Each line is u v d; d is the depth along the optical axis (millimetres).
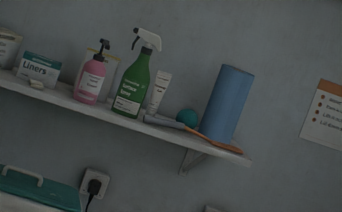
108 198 3141
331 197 3253
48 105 3050
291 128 3181
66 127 3073
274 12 3093
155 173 3146
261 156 3186
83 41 3025
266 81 3136
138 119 2875
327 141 3207
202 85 3108
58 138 3077
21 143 3063
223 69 2970
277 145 3186
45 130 3066
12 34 2861
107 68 2920
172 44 3067
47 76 2844
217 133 2972
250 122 3157
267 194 3217
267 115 3160
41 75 2842
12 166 2780
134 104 2836
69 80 3044
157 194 3162
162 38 3058
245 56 3109
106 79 2926
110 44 3039
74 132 3080
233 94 2954
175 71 3086
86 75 2797
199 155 3155
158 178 3151
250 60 3114
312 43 3132
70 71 3038
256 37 3101
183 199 3178
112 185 3134
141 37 2824
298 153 3203
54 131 3070
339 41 3144
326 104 3180
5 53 2867
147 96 3090
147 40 2824
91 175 3076
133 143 3115
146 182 3148
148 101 3094
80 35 3019
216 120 2968
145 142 3120
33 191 2731
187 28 3063
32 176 2881
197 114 3126
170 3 3039
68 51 3024
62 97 2779
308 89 3162
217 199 3195
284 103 3160
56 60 3025
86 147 3096
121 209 3155
